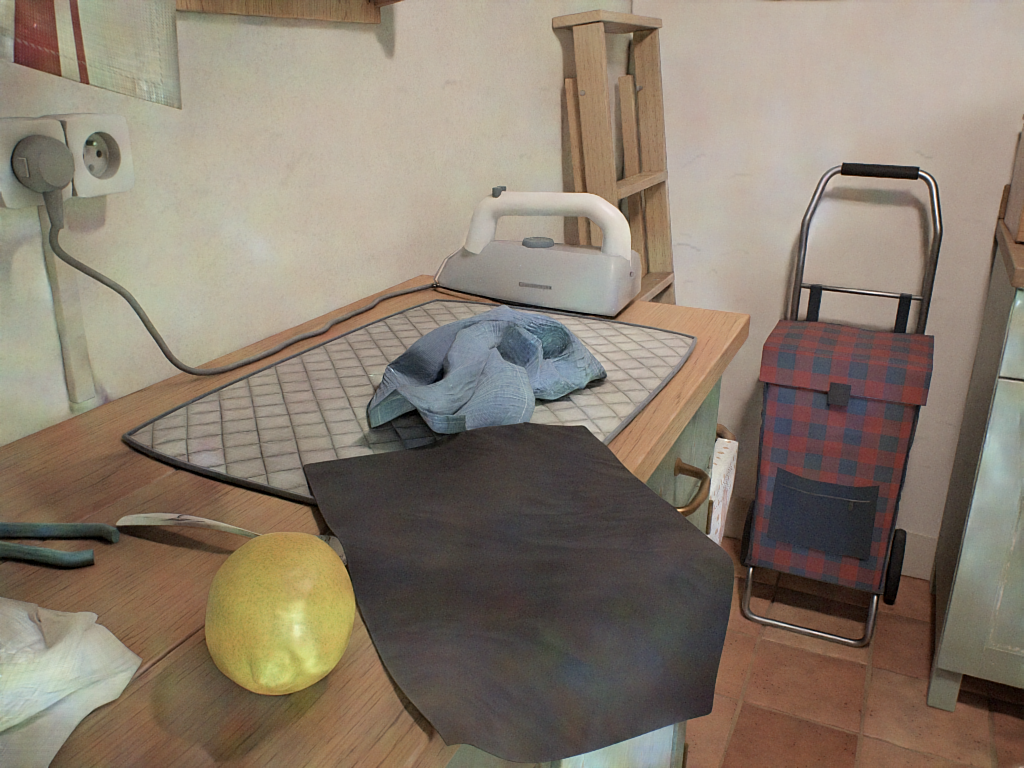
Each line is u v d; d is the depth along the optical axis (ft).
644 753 3.610
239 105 3.129
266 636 1.365
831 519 6.116
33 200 2.326
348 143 3.752
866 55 6.235
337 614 1.433
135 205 2.780
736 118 6.718
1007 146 6.057
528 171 5.507
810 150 6.575
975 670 5.495
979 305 6.431
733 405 7.429
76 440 2.443
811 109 6.486
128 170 2.589
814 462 6.092
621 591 1.769
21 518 2.033
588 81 5.512
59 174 2.291
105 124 2.492
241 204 3.216
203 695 1.483
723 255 7.077
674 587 1.817
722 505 4.731
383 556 1.866
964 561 5.316
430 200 4.456
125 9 1.343
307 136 3.497
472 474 2.212
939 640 5.625
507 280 3.764
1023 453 4.995
